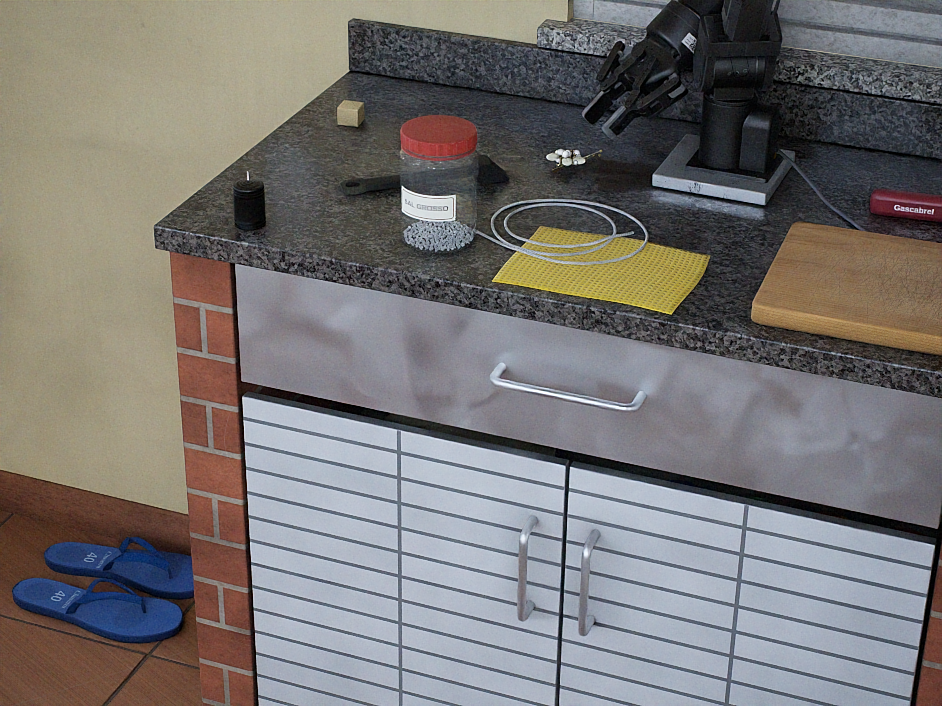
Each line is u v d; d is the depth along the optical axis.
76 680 2.806
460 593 2.220
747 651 2.105
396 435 2.148
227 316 2.159
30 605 2.943
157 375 2.943
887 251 2.013
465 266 2.019
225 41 2.618
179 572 3.025
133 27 2.663
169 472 3.027
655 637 2.143
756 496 2.239
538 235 2.086
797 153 2.303
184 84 2.676
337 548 2.259
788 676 2.100
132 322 2.912
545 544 2.141
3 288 2.978
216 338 2.180
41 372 3.030
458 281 1.988
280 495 2.254
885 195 2.129
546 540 2.137
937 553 2.314
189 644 2.885
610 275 2.003
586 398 1.985
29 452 3.122
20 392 3.067
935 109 2.262
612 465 2.483
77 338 2.969
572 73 2.416
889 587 1.998
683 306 1.944
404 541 2.215
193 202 2.156
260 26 2.586
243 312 2.148
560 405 2.046
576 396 1.988
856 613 2.028
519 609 2.146
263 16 2.577
